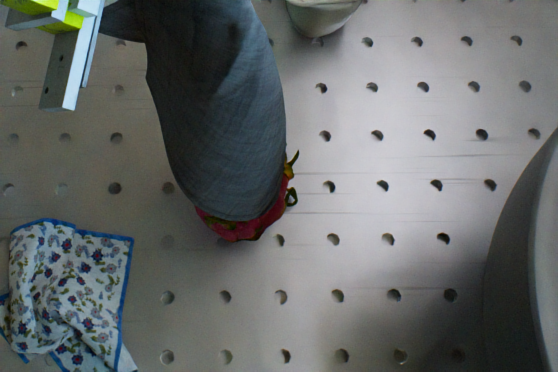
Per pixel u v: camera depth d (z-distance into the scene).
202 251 0.796
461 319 0.766
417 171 0.827
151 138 0.845
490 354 0.611
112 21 0.603
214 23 0.491
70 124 0.853
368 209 0.811
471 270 0.785
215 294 0.779
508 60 0.876
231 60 0.514
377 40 0.889
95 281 0.783
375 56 0.881
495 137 0.840
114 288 0.781
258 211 0.674
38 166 0.835
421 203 0.813
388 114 0.853
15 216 0.813
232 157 0.601
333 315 0.769
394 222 0.805
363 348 0.757
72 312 0.744
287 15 0.903
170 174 0.829
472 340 0.758
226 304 0.775
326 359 0.753
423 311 0.770
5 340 0.764
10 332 0.762
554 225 0.510
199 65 0.538
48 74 0.368
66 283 0.769
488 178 0.822
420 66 0.875
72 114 0.858
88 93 0.868
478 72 0.871
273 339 0.761
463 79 0.868
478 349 0.755
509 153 0.833
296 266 0.789
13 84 0.873
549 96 0.858
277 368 0.751
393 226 0.804
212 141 0.594
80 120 0.855
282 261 0.791
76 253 0.796
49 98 0.360
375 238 0.799
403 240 0.798
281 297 0.788
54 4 0.338
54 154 0.840
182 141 0.633
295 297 0.777
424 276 0.783
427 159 0.832
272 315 0.770
